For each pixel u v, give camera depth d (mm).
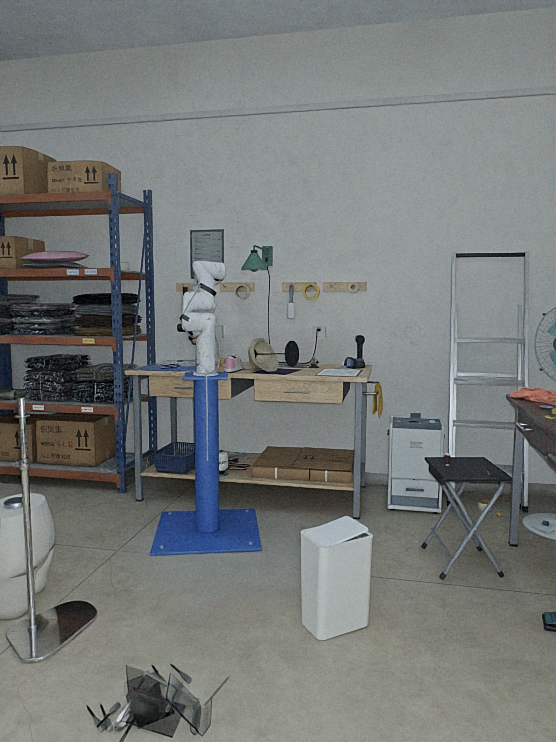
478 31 3232
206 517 2811
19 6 3158
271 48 3482
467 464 2501
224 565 2507
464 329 3429
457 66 3275
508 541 2751
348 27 3375
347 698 1662
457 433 3506
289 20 3302
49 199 3339
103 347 3943
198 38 3529
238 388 3287
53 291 3976
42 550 2120
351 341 3579
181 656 1858
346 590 1956
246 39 3507
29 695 1670
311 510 3184
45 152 3871
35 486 3584
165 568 2477
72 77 3771
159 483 3654
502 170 3287
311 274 3585
